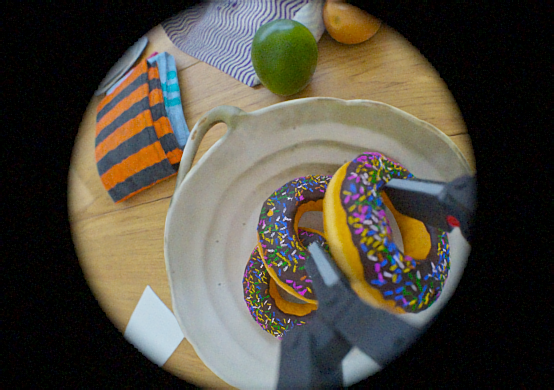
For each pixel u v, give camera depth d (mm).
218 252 180
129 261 254
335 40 202
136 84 217
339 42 201
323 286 75
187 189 153
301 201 140
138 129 209
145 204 252
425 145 115
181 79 257
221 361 143
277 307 153
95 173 295
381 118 123
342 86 196
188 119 245
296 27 141
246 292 158
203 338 149
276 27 140
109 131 222
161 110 210
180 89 255
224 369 139
